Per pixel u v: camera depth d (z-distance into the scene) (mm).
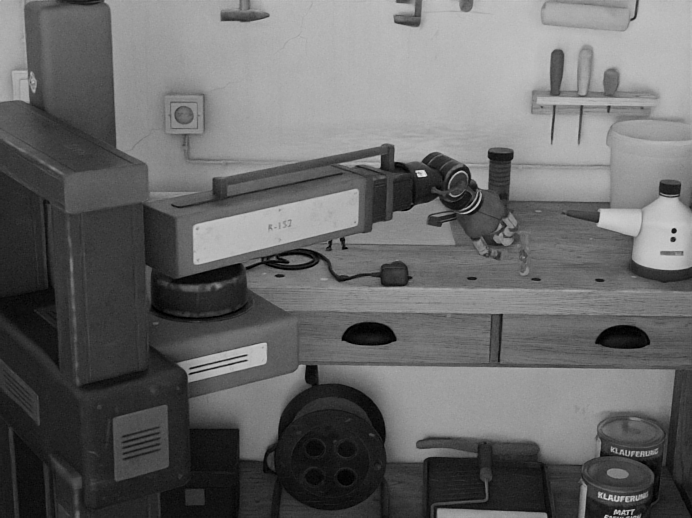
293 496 2848
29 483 2056
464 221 2331
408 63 2887
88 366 1667
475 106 2918
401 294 2437
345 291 2435
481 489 2936
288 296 2438
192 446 2848
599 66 2891
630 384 3136
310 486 2827
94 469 1679
